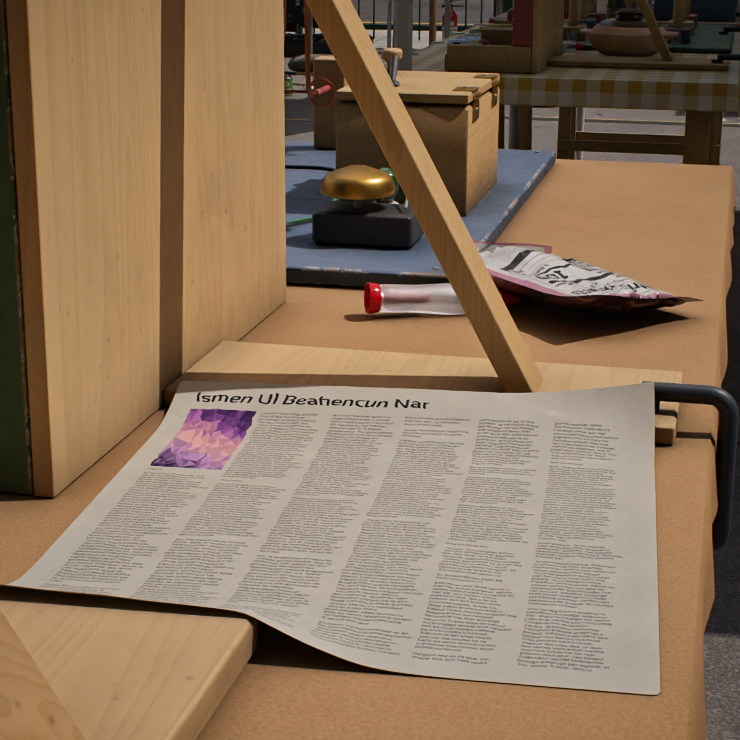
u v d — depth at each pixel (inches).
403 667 25.97
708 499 33.86
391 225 54.17
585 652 26.58
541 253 49.00
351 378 40.20
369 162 60.43
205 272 41.95
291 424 37.65
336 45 37.53
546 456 35.84
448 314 48.47
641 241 59.11
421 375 40.49
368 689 25.34
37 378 32.62
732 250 197.13
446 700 25.00
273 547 30.75
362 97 37.73
